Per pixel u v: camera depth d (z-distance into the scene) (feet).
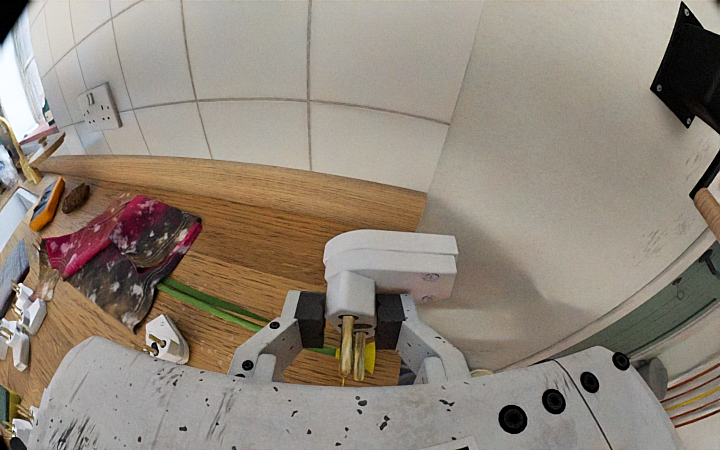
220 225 0.975
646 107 0.423
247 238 0.951
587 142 0.620
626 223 0.806
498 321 1.730
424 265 0.310
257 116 0.762
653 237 0.801
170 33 0.477
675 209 0.631
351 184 0.906
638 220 0.768
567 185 0.774
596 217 0.839
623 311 1.310
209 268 0.836
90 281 0.651
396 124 0.732
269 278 0.852
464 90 0.624
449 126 0.727
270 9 0.466
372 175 0.903
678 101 0.320
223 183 0.993
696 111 0.255
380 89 0.649
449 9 0.431
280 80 0.653
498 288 1.381
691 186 0.506
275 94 0.693
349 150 0.834
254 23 0.498
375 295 0.319
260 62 0.603
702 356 1.425
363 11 0.470
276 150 0.871
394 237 0.326
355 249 0.315
